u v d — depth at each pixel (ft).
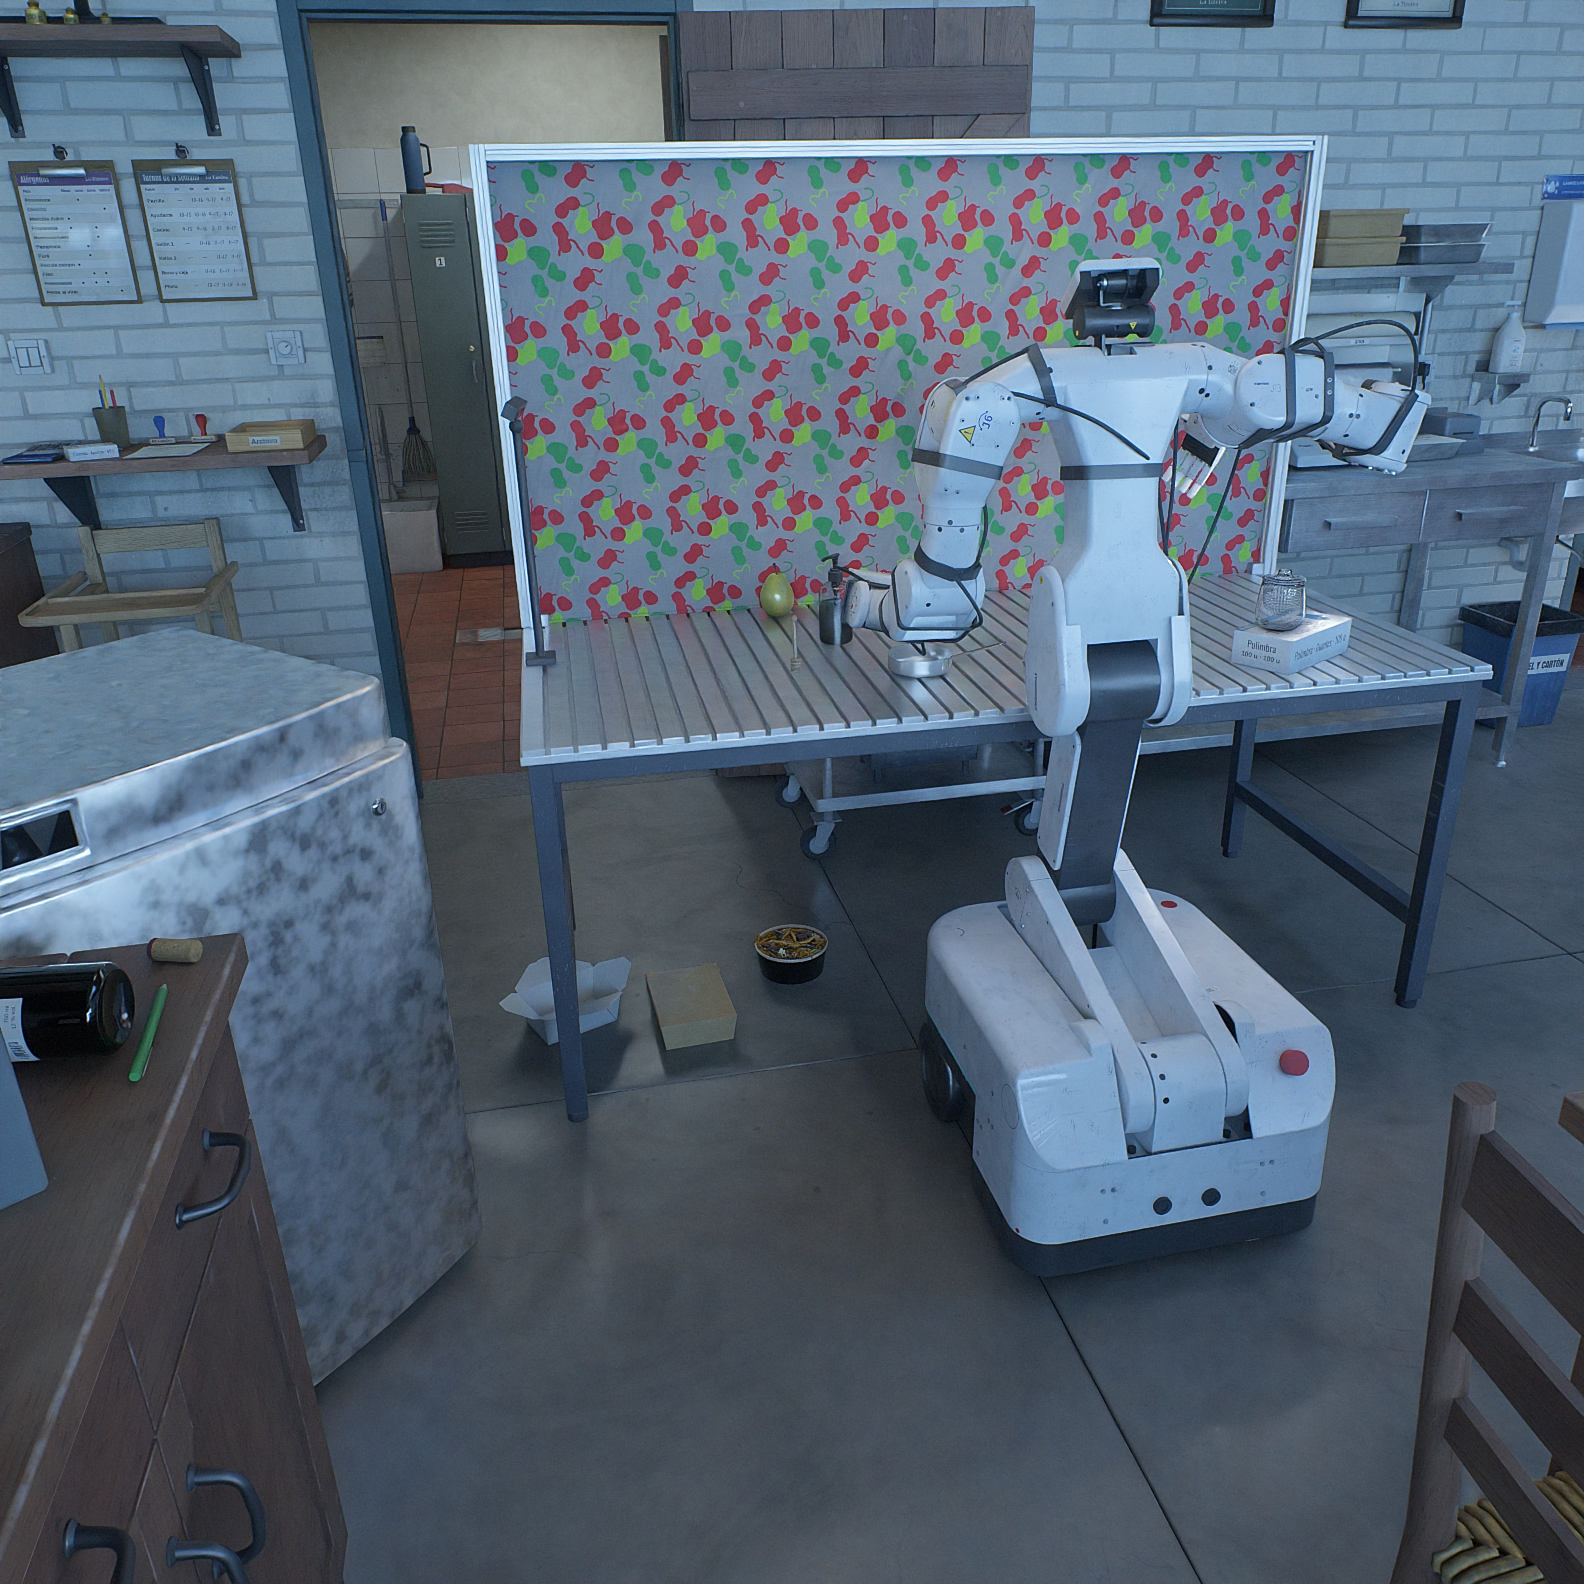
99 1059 3.379
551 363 8.600
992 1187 6.609
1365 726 12.221
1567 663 13.535
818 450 9.161
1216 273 9.225
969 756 11.325
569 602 9.234
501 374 8.496
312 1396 4.613
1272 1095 6.342
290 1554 4.200
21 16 9.192
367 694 5.544
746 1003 9.048
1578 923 9.820
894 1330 6.267
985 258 8.878
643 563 9.229
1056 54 11.155
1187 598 6.392
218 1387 3.633
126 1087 3.259
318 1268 5.750
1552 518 11.787
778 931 9.457
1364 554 13.673
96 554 10.618
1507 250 12.708
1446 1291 3.212
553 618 9.256
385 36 20.251
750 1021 8.831
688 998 8.712
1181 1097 6.168
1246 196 9.058
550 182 8.188
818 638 8.718
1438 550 13.842
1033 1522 5.302
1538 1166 7.263
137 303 10.377
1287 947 9.590
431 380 20.893
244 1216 3.985
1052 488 9.603
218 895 4.947
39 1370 2.423
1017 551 9.739
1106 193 8.868
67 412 10.607
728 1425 5.779
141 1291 3.042
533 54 20.763
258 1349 4.078
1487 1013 8.709
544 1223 7.025
